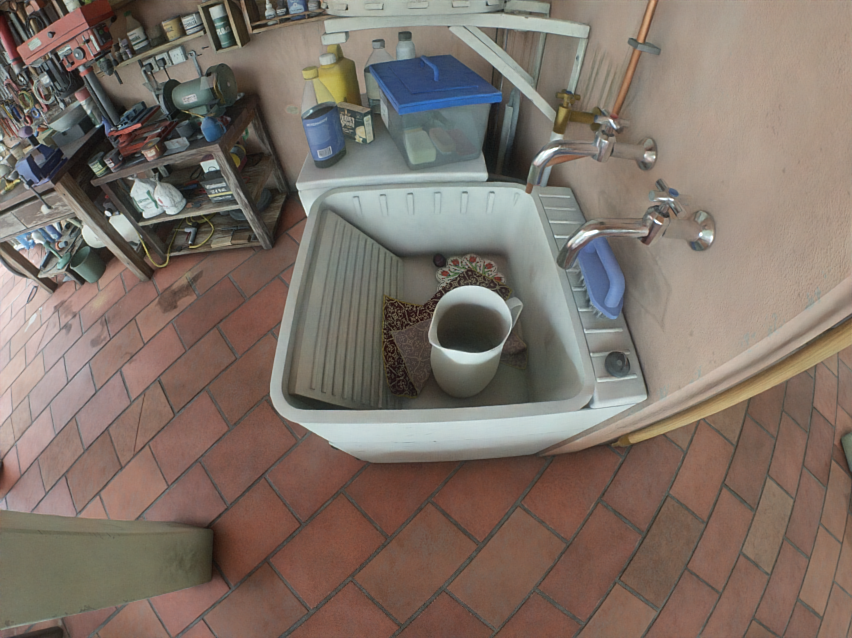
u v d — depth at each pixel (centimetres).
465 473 101.1
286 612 75.9
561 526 90.7
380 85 62.3
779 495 85.1
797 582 64.6
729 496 88.9
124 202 114.9
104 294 140.5
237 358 122.3
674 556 81.0
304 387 50.1
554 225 63.8
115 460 96.4
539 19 48.4
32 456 90.5
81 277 143.3
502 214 76.3
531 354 69.5
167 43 84.4
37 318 132.5
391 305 74.8
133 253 130.9
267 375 118.5
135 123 93.2
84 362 118.5
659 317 43.6
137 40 80.4
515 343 73.0
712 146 29.1
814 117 15.4
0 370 112.2
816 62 13.3
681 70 30.6
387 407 63.0
